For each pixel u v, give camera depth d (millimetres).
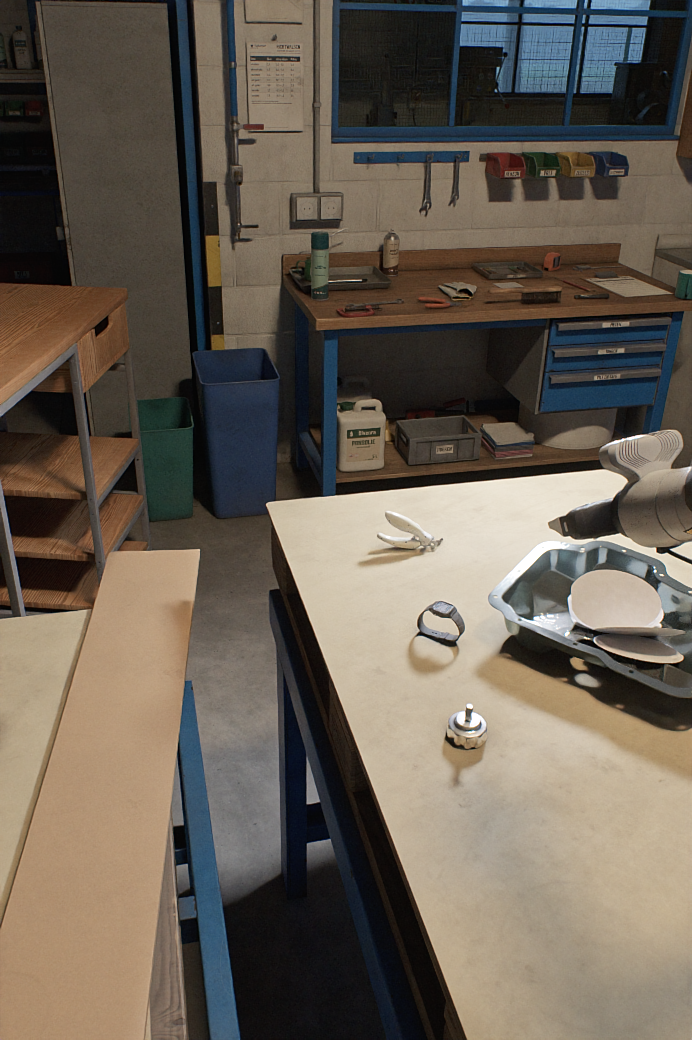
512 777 1126
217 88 3247
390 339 3861
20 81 5502
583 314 3259
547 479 1897
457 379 4028
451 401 3939
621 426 4350
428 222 3656
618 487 1868
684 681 1241
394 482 3858
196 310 3699
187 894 1990
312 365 3836
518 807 1082
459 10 3340
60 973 1084
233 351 3605
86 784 1358
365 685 1282
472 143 3548
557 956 907
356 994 1788
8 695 1556
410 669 1316
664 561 1604
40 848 1250
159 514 3498
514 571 1419
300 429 3854
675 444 873
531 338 3438
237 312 3652
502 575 1553
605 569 1472
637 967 897
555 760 1154
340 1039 1707
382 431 3418
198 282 3647
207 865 1424
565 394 3445
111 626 1722
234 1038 1179
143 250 3529
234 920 1934
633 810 1081
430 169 3512
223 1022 1197
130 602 1796
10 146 5836
